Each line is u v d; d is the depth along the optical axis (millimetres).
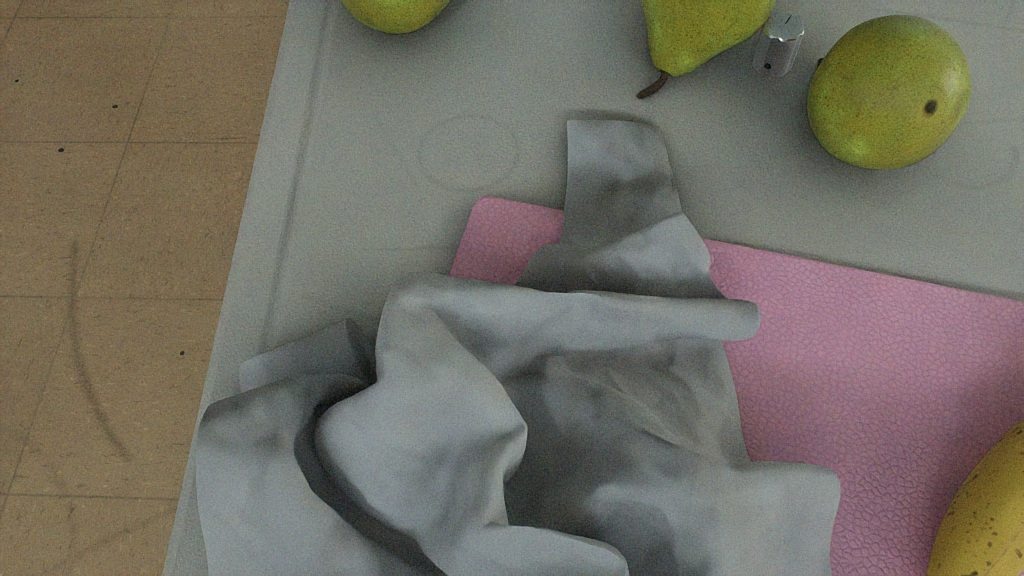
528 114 439
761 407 347
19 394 1194
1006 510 291
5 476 1133
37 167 1404
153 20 1572
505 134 433
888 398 347
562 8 478
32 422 1171
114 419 1168
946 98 360
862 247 389
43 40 1558
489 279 384
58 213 1353
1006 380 349
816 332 363
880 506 325
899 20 368
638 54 457
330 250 401
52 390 1195
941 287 372
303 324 382
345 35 475
